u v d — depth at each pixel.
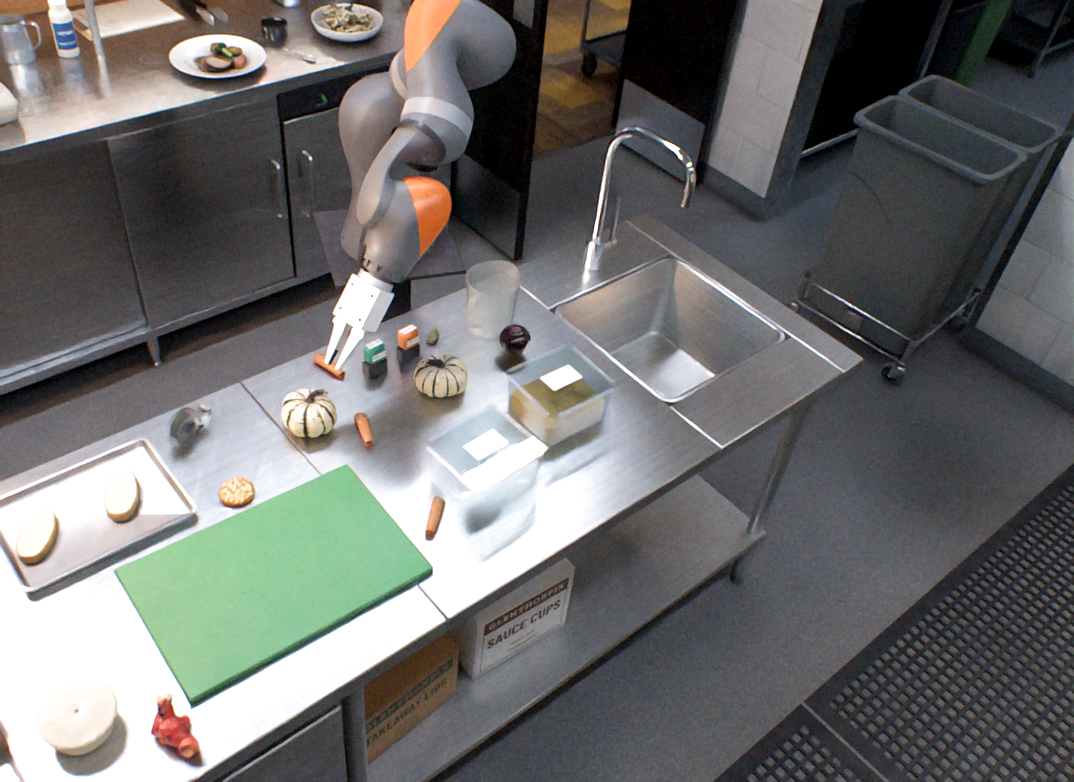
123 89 2.831
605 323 2.491
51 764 1.428
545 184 4.425
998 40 6.154
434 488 1.876
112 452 1.841
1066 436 3.516
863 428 3.448
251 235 3.244
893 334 3.538
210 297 3.283
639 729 2.540
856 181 3.369
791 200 4.522
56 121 2.671
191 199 3.017
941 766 2.536
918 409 3.548
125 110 2.747
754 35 4.021
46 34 3.034
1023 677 2.760
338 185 3.338
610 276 2.425
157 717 1.455
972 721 2.640
